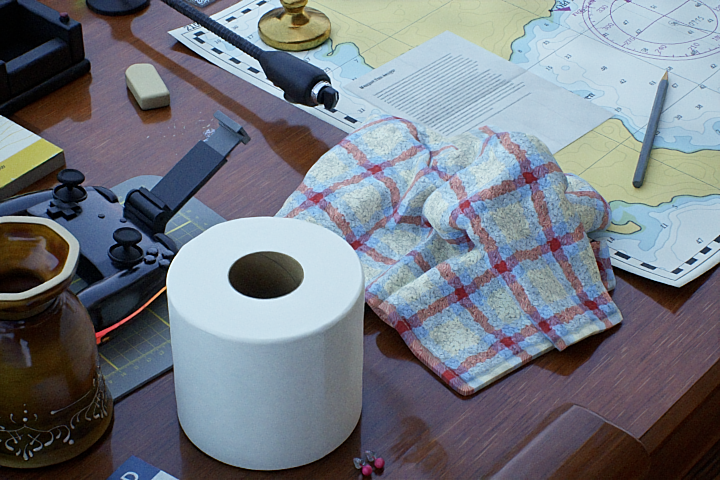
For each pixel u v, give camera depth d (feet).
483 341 3.361
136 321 3.409
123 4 4.431
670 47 4.326
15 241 3.020
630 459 3.005
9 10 4.166
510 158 3.442
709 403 3.294
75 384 3.014
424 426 3.184
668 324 3.435
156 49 4.295
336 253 3.061
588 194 3.641
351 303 2.947
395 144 3.749
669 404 3.242
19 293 2.842
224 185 3.814
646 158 3.882
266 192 3.793
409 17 4.441
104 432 3.143
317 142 3.959
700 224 3.712
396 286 3.454
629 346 3.378
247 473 3.079
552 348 3.366
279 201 3.766
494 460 3.113
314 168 3.737
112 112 4.054
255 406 2.968
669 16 4.452
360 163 3.729
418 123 3.836
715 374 3.319
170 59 4.256
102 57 4.260
